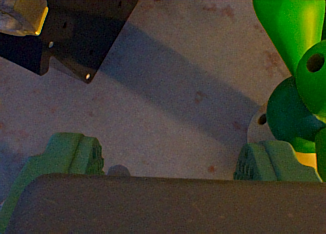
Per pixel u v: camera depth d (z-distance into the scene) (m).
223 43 0.419
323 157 0.212
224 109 0.406
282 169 0.098
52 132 0.430
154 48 0.429
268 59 0.408
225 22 0.423
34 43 0.337
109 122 0.422
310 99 0.189
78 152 0.103
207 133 0.404
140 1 0.443
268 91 0.402
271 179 0.096
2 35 0.348
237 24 0.420
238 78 0.409
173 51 0.425
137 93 0.423
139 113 0.419
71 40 0.368
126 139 0.416
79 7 0.356
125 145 0.415
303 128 0.236
